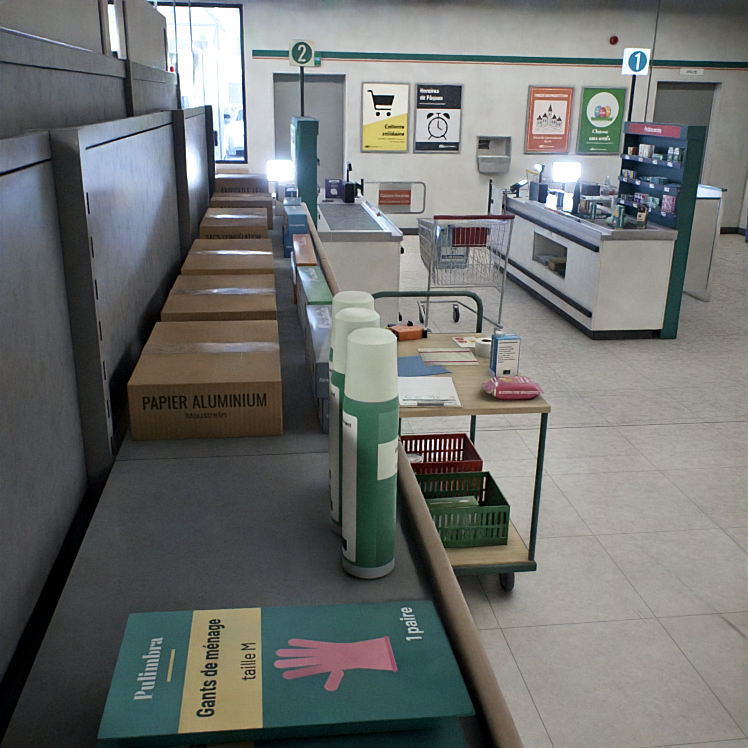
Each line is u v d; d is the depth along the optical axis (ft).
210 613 2.011
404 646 1.905
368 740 1.704
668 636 9.476
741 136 37.400
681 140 20.741
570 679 8.742
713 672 8.889
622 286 20.571
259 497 3.032
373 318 2.531
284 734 1.680
